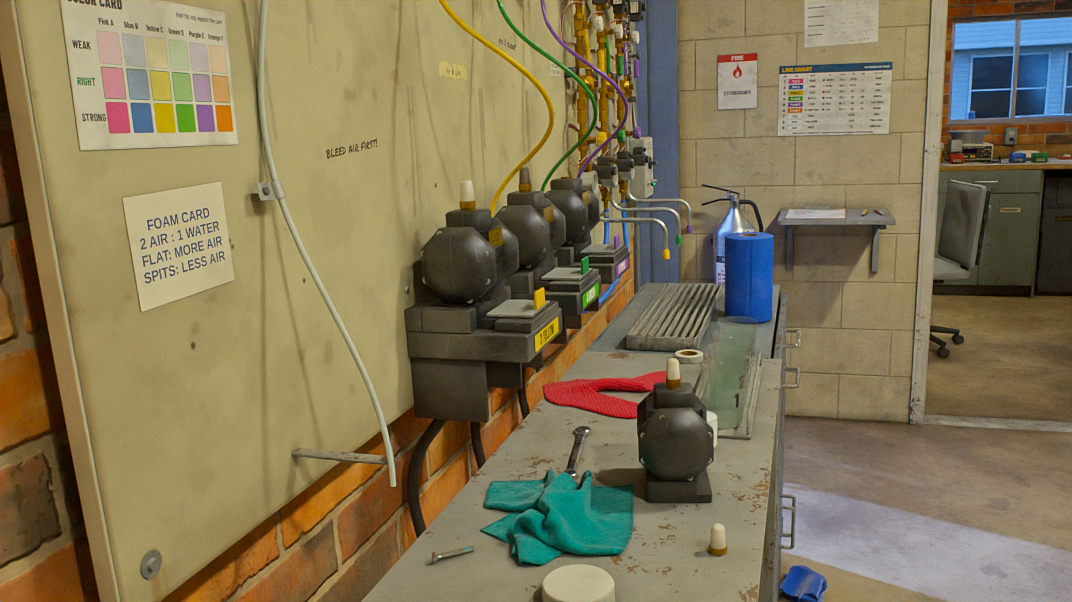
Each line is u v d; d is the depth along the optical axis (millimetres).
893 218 3064
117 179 590
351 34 890
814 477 3061
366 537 1041
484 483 1151
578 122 1690
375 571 1065
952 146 5688
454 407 1041
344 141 883
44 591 591
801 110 3370
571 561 939
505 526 1023
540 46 1521
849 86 3294
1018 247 5502
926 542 2569
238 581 802
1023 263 5514
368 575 1048
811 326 3558
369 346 945
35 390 581
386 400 987
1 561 557
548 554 946
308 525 916
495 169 1316
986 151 5670
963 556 2478
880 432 3441
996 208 5489
